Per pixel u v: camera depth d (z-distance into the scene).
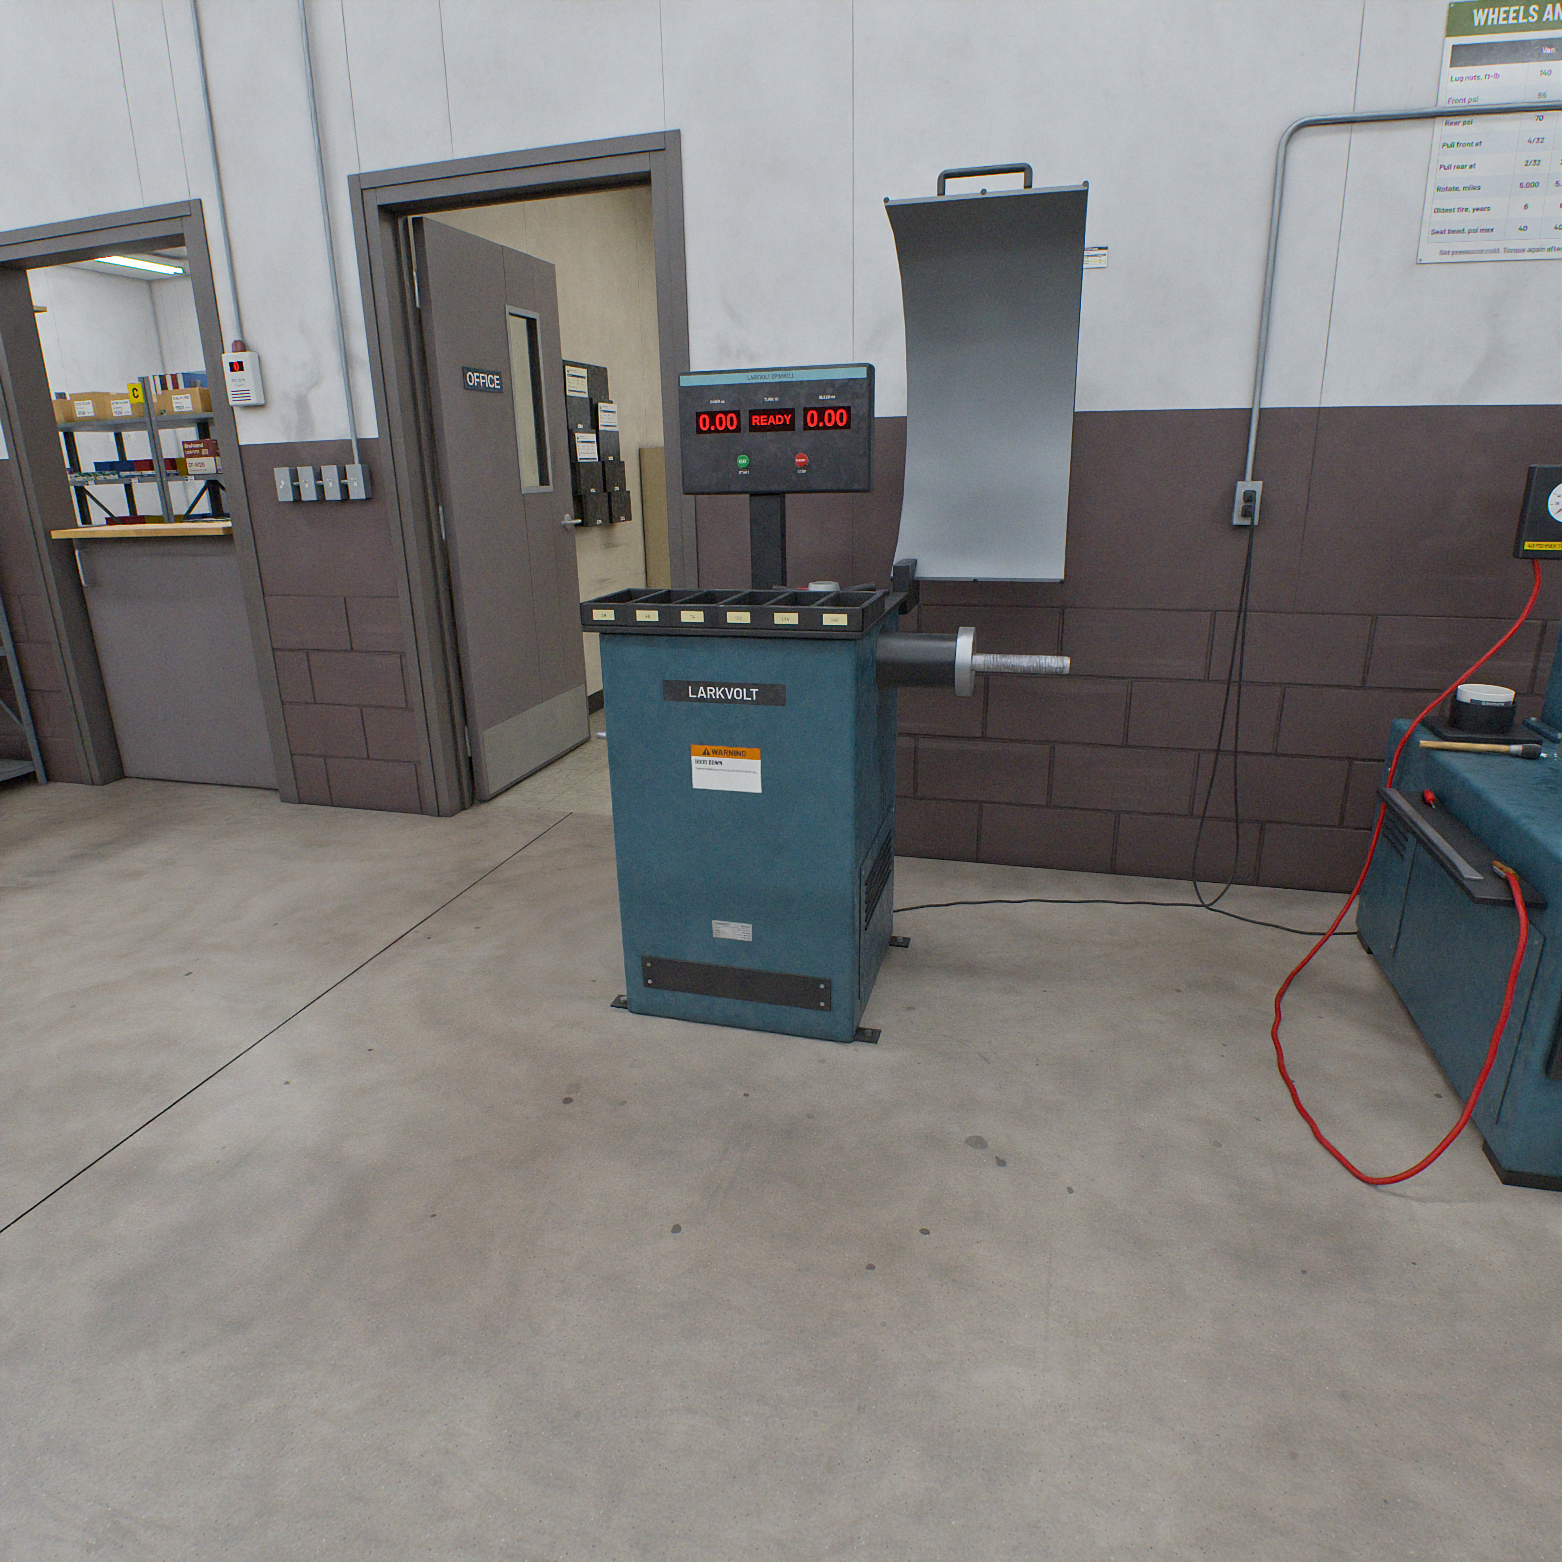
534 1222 1.653
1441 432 2.396
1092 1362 1.363
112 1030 2.248
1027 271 2.253
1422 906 2.089
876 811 2.233
